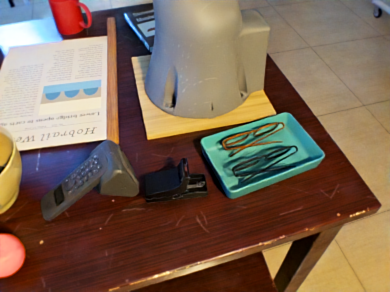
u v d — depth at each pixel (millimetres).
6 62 840
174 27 600
